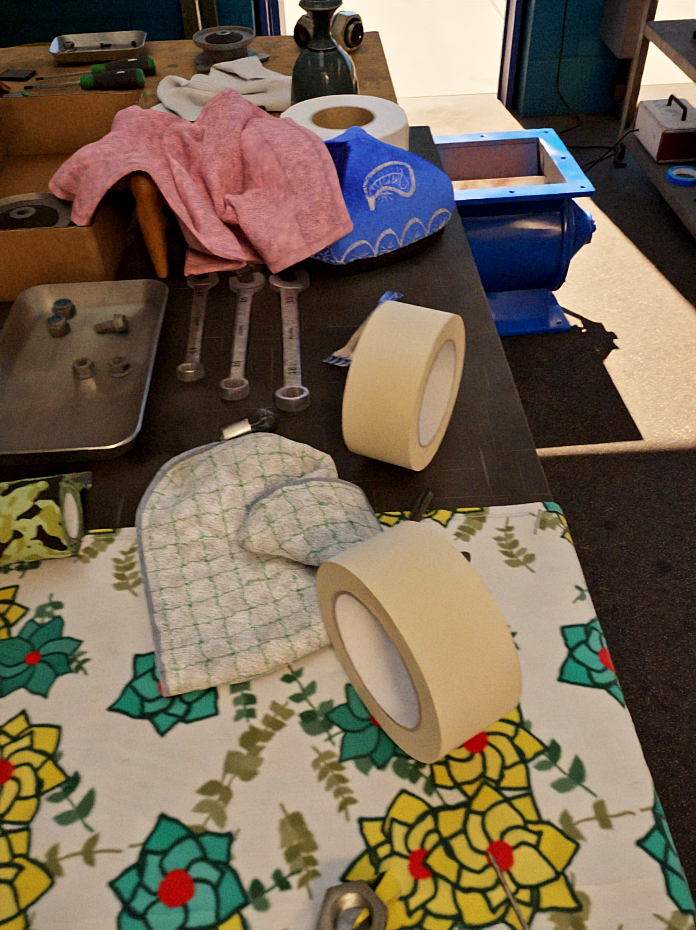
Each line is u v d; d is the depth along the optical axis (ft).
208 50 4.730
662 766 4.501
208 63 4.763
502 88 11.753
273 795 1.419
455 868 1.322
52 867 1.343
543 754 1.459
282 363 2.350
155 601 1.693
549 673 1.577
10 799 1.429
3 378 2.269
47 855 1.357
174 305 2.595
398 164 2.673
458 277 2.668
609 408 6.750
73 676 1.606
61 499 1.733
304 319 2.514
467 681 1.245
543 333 7.555
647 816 1.368
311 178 2.633
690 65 8.045
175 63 4.856
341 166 2.611
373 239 2.644
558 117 11.372
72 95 3.317
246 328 2.449
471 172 7.539
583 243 7.512
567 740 1.476
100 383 2.262
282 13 12.549
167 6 10.253
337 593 1.414
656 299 7.928
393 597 1.253
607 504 5.956
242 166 2.839
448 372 2.023
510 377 2.270
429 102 11.945
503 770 1.439
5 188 3.233
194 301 2.574
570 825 1.367
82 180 2.617
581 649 1.607
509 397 2.205
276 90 4.420
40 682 1.598
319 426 2.141
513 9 10.884
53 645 1.661
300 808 1.401
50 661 1.633
